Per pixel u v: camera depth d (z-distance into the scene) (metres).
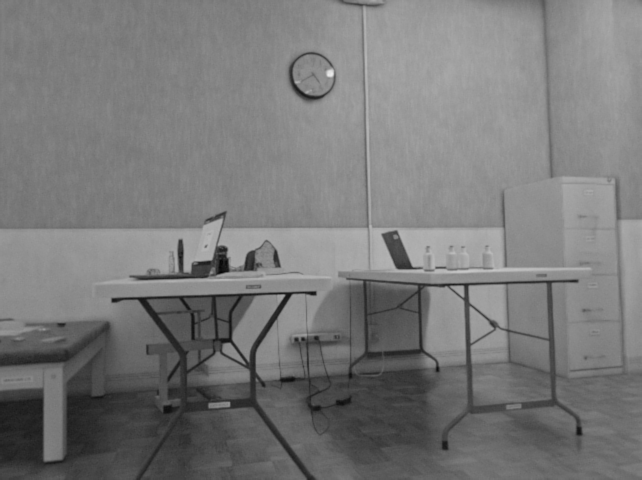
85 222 3.246
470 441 2.213
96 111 3.294
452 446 2.158
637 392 2.961
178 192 3.400
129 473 1.947
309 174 3.634
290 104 3.623
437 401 2.863
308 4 3.692
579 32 3.835
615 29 3.545
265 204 3.544
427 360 3.780
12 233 3.131
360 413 2.665
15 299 3.119
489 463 1.968
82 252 3.226
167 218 3.374
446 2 3.979
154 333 3.313
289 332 3.536
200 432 2.414
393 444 2.197
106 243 3.265
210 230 2.035
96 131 3.288
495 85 4.055
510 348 3.933
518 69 4.116
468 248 3.918
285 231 3.563
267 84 3.588
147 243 3.328
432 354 3.797
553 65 4.107
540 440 2.207
